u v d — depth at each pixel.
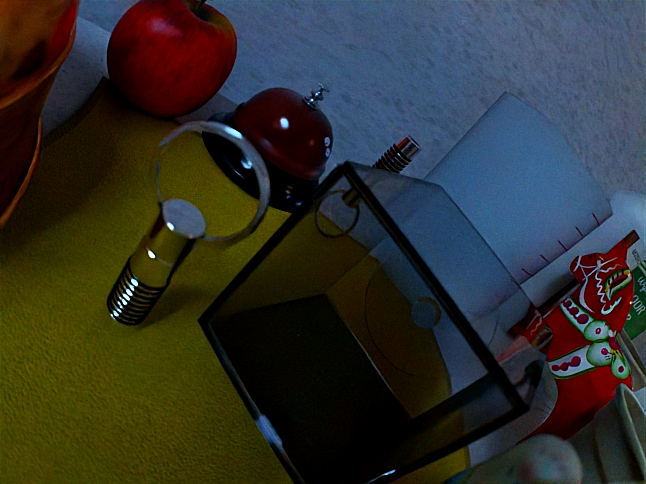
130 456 0.093
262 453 0.121
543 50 0.311
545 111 0.355
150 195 0.165
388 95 0.327
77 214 0.131
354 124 0.342
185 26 0.167
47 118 0.150
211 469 0.106
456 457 0.182
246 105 0.223
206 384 0.126
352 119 0.338
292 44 0.287
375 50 0.299
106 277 0.125
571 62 0.320
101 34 0.225
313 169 0.231
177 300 0.141
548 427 0.218
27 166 0.119
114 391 0.102
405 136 0.207
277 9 0.267
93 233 0.132
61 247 0.118
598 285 0.242
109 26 0.250
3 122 0.077
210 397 0.124
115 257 0.133
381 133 0.351
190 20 0.169
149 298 0.105
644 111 0.365
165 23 0.163
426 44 0.300
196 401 0.119
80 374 0.098
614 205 0.288
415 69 0.314
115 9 0.243
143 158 0.176
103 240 0.133
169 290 0.141
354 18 0.280
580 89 0.341
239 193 0.211
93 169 0.150
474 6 0.280
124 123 0.182
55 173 0.134
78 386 0.096
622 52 0.314
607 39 0.304
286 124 0.212
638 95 0.350
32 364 0.089
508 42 0.304
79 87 0.178
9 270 0.099
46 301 0.103
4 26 0.060
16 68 0.071
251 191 0.215
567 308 0.248
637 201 0.281
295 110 0.215
